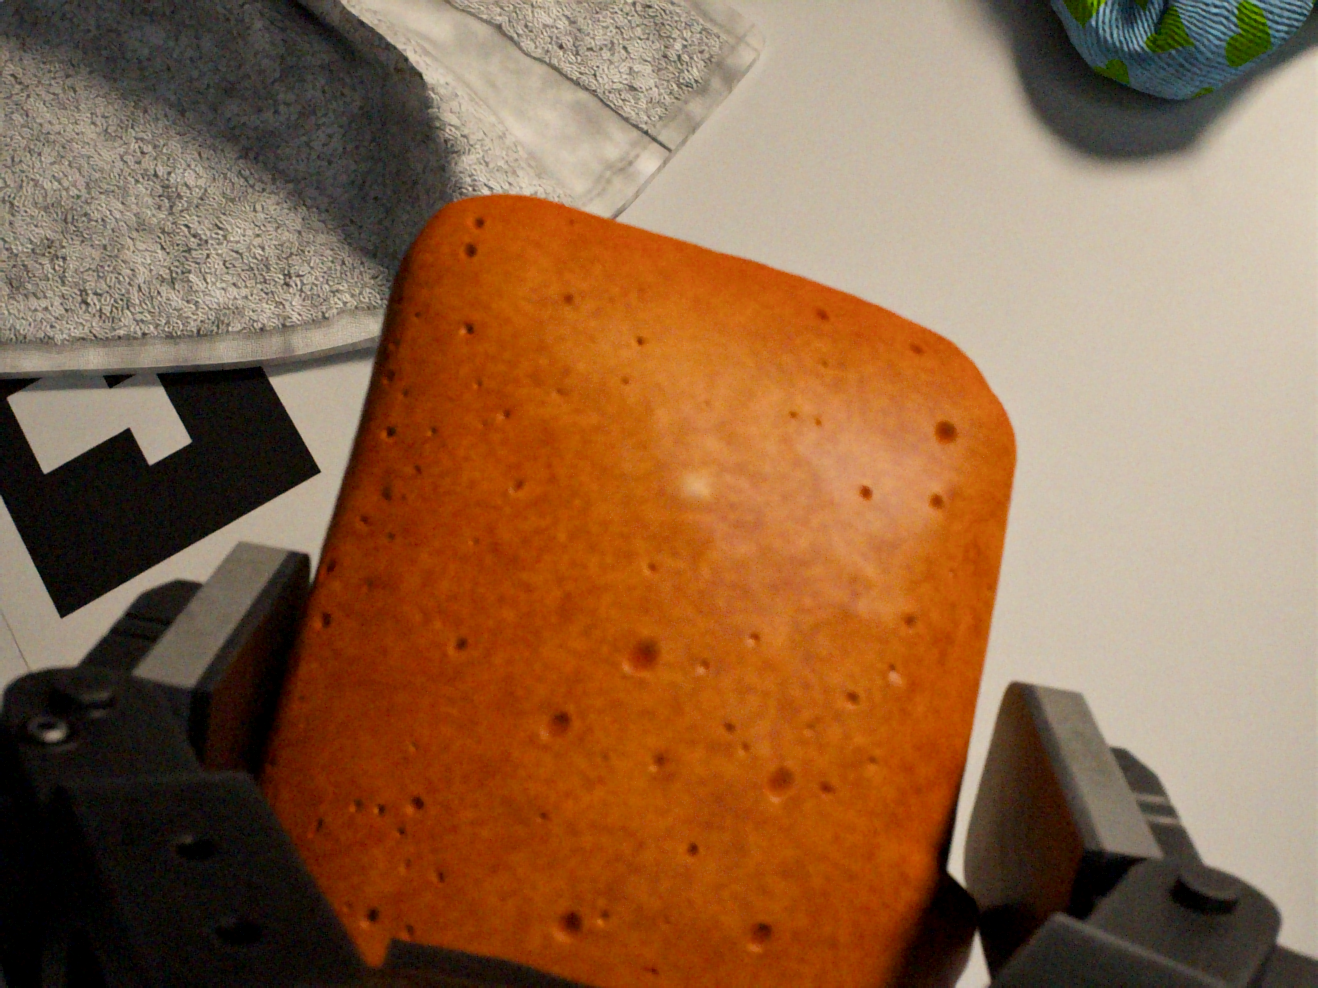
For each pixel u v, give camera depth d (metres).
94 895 0.097
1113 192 0.430
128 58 0.439
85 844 0.099
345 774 0.151
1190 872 0.128
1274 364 0.414
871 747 0.158
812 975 0.150
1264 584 0.395
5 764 0.122
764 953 0.149
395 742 0.151
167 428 0.408
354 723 0.153
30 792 0.114
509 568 0.157
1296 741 0.383
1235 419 0.409
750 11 0.448
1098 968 0.105
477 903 0.146
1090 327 0.417
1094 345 0.416
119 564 0.396
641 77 0.436
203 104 0.433
